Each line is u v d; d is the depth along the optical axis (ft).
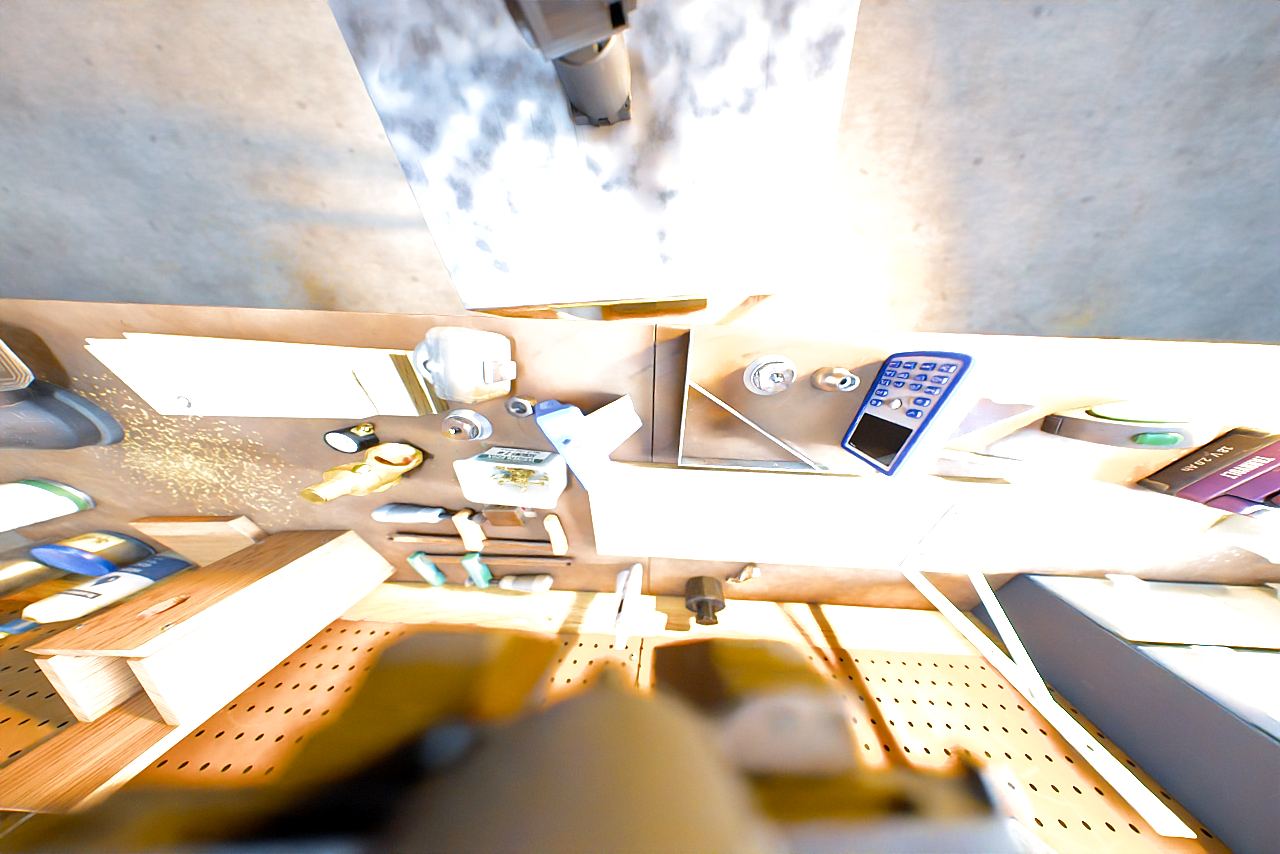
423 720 0.182
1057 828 0.901
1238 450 0.929
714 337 0.853
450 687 0.200
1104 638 1.148
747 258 0.957
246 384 0.810
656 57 0.724
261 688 1.177
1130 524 1.221
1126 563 1.368
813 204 0.872
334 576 1.371
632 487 1.135
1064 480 1.102
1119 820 0.922
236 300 3.455
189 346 0.763
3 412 0.946
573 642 1.406
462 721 0.169
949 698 1.235
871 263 2.991
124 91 2.499
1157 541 1.274
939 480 1.066
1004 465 1.047
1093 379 0.878
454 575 1.672
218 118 2.571
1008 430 0.989
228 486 1.310
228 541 1.464
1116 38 2.139
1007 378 0.887
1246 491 0.898
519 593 1.679
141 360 0.781
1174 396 0.898
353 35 0.723
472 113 0.792
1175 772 0.971
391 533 1.466
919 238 2.857
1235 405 0.907
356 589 1.454
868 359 0.871
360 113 2.518
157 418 1.107
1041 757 1.062
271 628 1.158
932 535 1.213
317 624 1.296
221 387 0.819
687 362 0.854
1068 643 1.248
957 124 2.415
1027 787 0.986
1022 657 0.899
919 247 2.898
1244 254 2.827
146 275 3.336
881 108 2.381
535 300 1.056
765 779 0.179
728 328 0.837
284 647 1.189
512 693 0.253
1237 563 1.336
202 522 1.382
